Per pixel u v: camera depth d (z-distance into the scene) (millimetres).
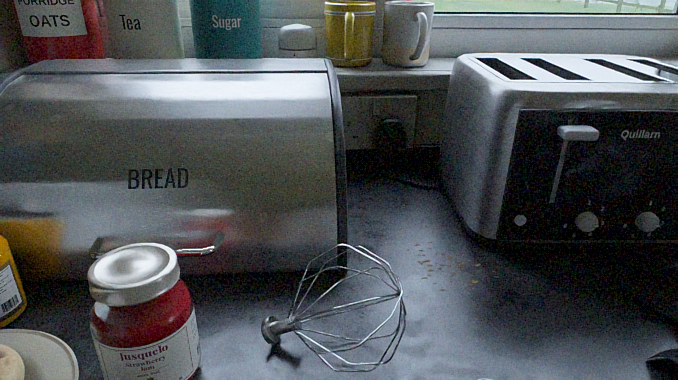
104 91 516
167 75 558
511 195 506
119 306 313
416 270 514
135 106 501
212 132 490
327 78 563
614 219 522
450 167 650
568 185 502
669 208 517
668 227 528
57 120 483
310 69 584
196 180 473
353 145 750
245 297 468
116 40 691
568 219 521
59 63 597
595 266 525
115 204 465
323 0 807
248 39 710
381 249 551
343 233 485
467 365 391
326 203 484
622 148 485
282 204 480
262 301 462
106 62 607
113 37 692
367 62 758
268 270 500
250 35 711
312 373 381
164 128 488
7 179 458
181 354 347
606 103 473
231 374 379
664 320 445
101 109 496
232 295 470
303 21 807
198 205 472
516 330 430
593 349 410
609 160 491
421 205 656
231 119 498
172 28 707
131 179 467
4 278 410
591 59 646
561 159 494
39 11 660
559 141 480
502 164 506
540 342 416
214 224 476
